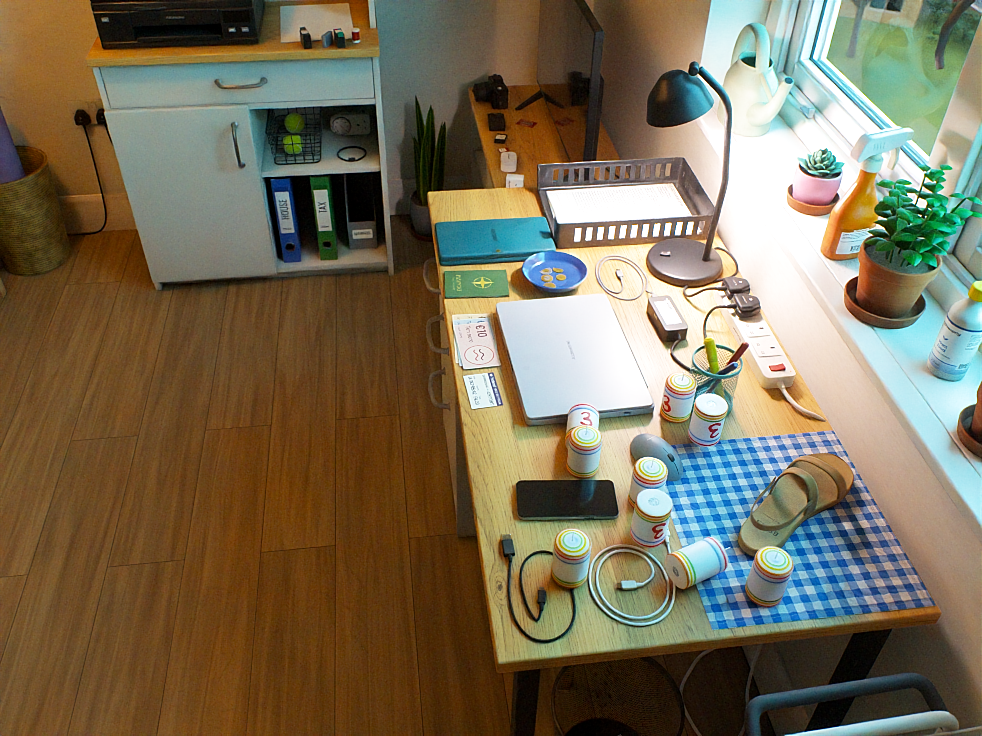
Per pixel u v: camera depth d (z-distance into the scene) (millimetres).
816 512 1324
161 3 2414
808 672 1705
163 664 1938
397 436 2475
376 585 2102
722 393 1481
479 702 1883
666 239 1881
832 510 1337
